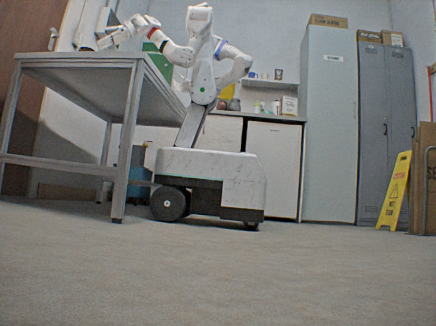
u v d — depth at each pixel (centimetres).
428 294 46.6
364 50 309.5
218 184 160.9
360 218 278.9
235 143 282.7
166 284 47.0
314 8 370.9
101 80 168.1
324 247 110.7
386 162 287.6
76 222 106.5
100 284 41.6
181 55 172.7
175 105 198.7
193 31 175.6
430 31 273.3
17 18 154.5
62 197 220.9
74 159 238.9
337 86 299.9
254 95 352.0
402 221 276.6
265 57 360.1
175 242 93.6
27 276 38.1
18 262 43.6
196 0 377.3
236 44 364.2
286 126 285.9
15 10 151.6
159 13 375.6
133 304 35.9
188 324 32.0
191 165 162.5
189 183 161.1
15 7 151.2
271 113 302.3
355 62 304.1
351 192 280.7
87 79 168.0
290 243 117.7
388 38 323.0
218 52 219.3
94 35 250.8
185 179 161.5
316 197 281.1
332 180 283.4
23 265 42.7
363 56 308.3
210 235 122.7
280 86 344.7
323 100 297.7
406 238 158.2
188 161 162.9
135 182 244.3
